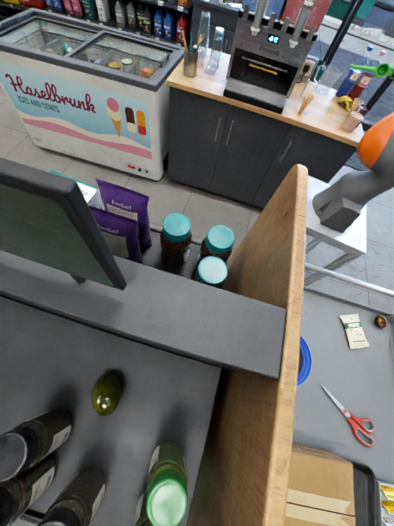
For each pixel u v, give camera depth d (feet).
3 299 1.073
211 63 4.609
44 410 0.903
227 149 5.071
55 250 0.440
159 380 1.022
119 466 0.859
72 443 0.869
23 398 0.910
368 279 6.255
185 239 1.651
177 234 1.564
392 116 2.370
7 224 0.385
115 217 1.427
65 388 0.951
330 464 1.639
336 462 1.651
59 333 1.046
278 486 0.509
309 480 1.573
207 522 0.774
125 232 1.485
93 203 1.691
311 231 3.454
